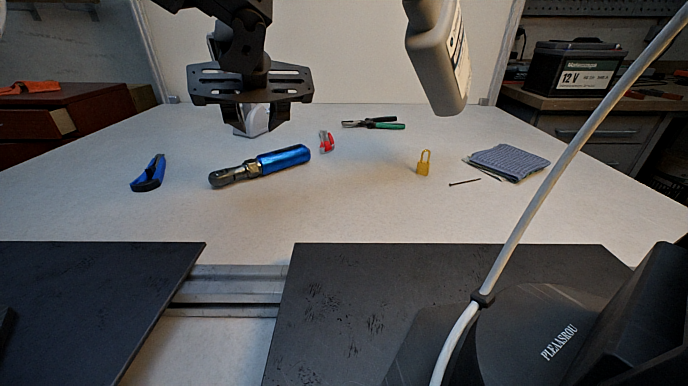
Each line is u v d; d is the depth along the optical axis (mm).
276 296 275
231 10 225
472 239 405
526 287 176
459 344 216
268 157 556
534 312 160
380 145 725
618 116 1123
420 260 305
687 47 1586
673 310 97
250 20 232
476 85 1089
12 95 986
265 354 261
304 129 834
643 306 99
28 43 1551
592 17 1506
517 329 151
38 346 221
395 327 237
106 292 266
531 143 747
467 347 158
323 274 287
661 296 102
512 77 1381
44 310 248
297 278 282
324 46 1017
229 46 268
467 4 950
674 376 69
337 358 214
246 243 394
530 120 1145
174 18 971
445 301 260
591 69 1006
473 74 1068
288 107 372
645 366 74
